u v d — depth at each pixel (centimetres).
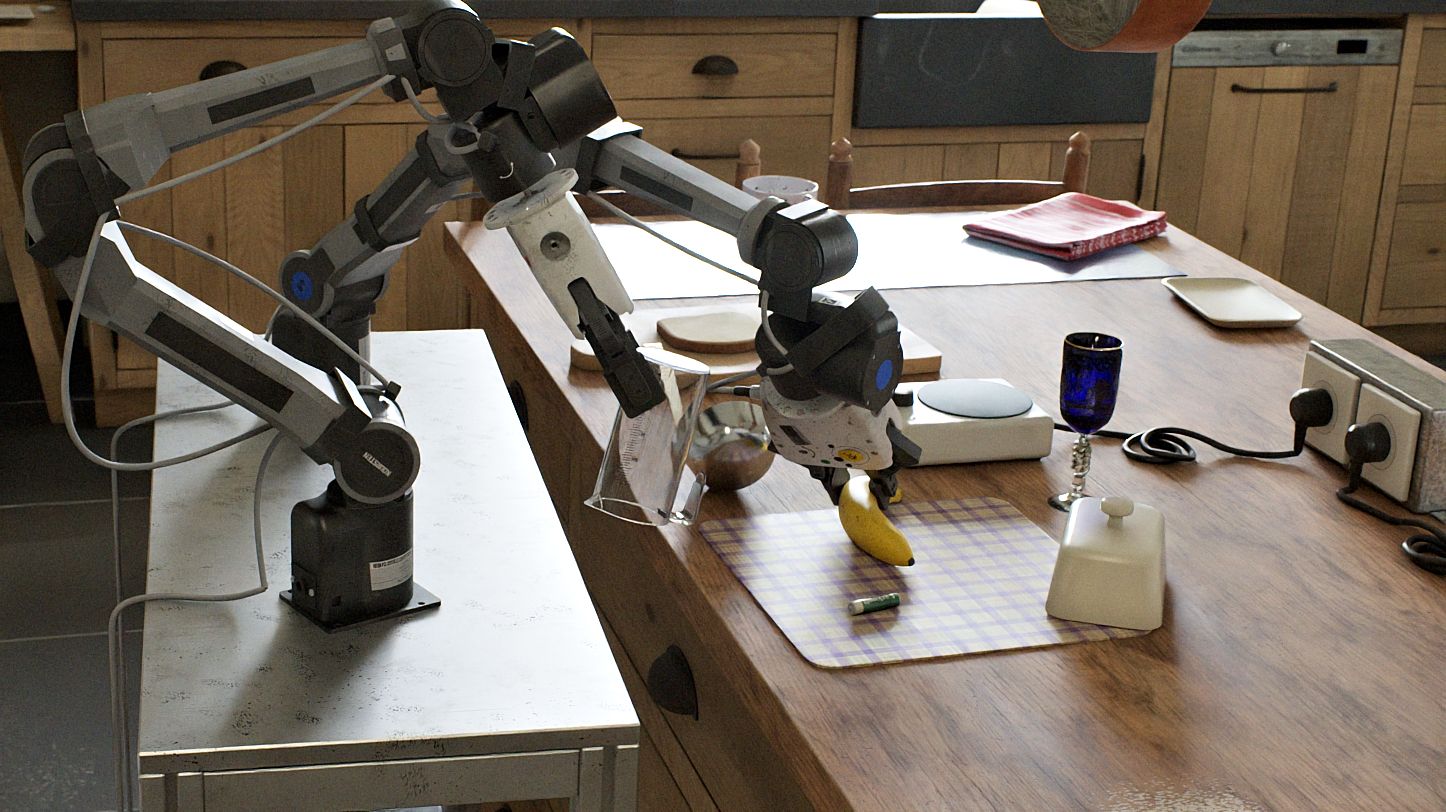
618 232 272.7
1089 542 169.4
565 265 151.9
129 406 461.7
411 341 221.2
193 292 452.4
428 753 143.3
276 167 448.6
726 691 177.1
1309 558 183.3
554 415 219.2
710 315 231.3
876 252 268.8
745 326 228.1
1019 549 182.0
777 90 473.2
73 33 429.8
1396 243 530.1
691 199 169.6
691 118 470.1
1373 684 161.2
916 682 158.4
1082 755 148.9
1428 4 506.7
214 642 154.6
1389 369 200.4
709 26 464.2
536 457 242.7
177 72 436.8
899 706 154.7
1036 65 485.1
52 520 413.5
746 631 165.3
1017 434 200.4
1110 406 187.8
